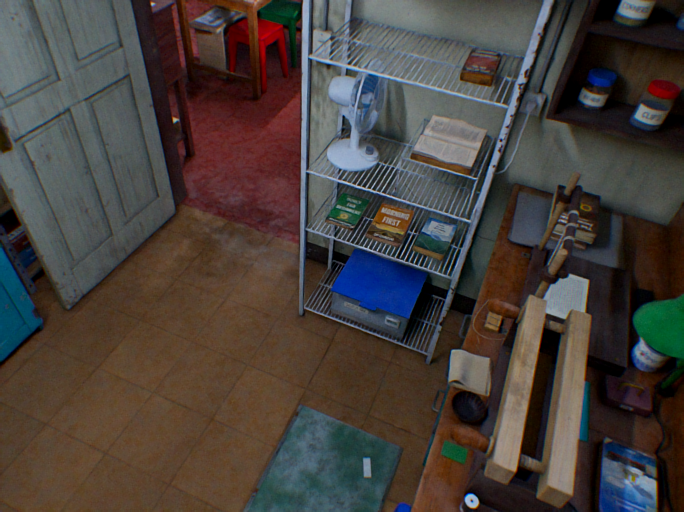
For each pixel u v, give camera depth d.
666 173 1.871
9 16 1.828
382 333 2.620
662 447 1.359
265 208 3.226
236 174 3.444
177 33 4.847
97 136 2.382
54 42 2.013
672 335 0.952
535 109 1.874
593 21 1.505
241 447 2.173
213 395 2.328
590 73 1.666
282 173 3.482
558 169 2.019
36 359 2.402
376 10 1.899
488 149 2.079
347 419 2.288
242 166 3.508
